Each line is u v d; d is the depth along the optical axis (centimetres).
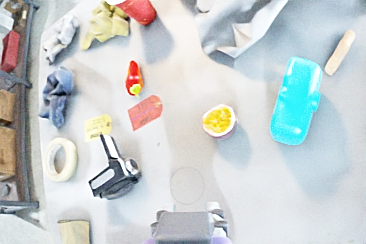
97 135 53.5
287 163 37.1
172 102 47.8
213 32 45.8
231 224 38.4
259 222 36.7
